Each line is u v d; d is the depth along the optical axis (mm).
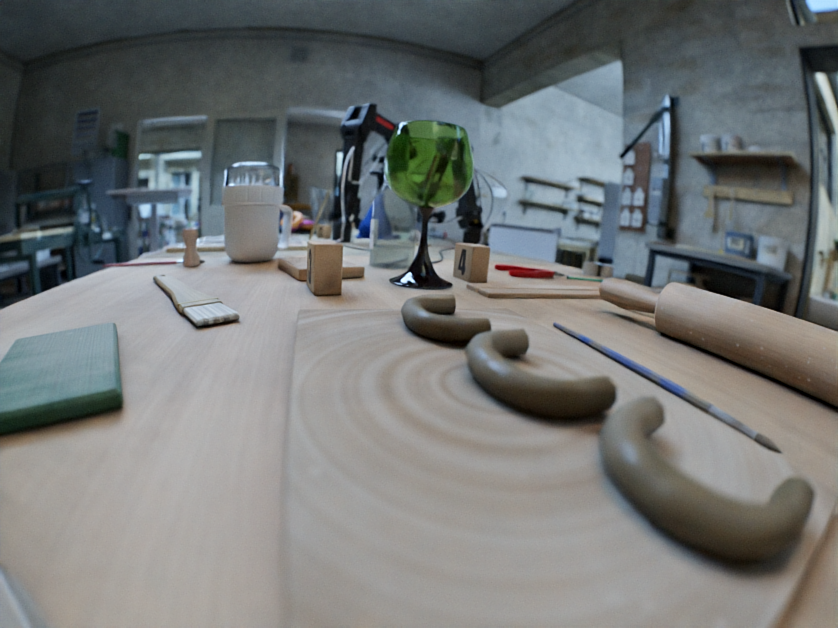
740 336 184
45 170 2551
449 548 63
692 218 1690
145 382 131
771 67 914
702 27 1233
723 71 1224
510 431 110
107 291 287
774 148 1067
